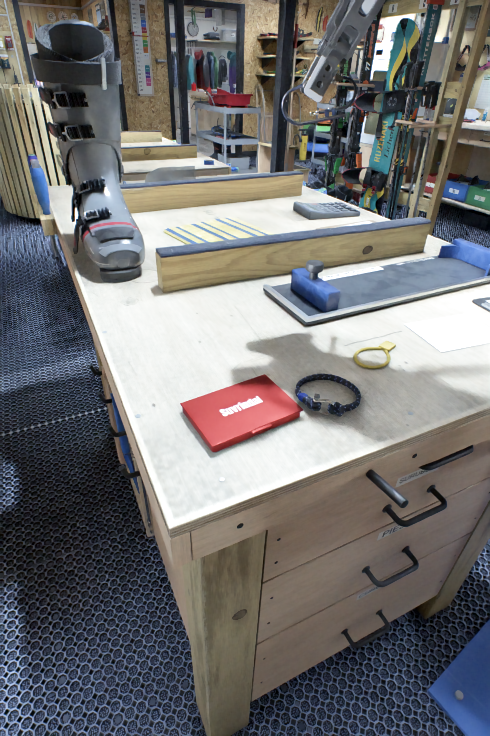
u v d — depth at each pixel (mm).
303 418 463
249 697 875
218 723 877
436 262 847
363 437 441
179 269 705
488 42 4262
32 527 1382
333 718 995
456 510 828
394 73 3206
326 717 992
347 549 700
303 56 7240
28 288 2878
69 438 1719
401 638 1139
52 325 2482
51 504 1459
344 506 615
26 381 2024
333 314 643
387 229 845
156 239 944
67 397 1942
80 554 1316
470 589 1256
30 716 980
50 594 1210
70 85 683
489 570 1306
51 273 3097
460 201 4387
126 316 645
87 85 689
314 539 629
